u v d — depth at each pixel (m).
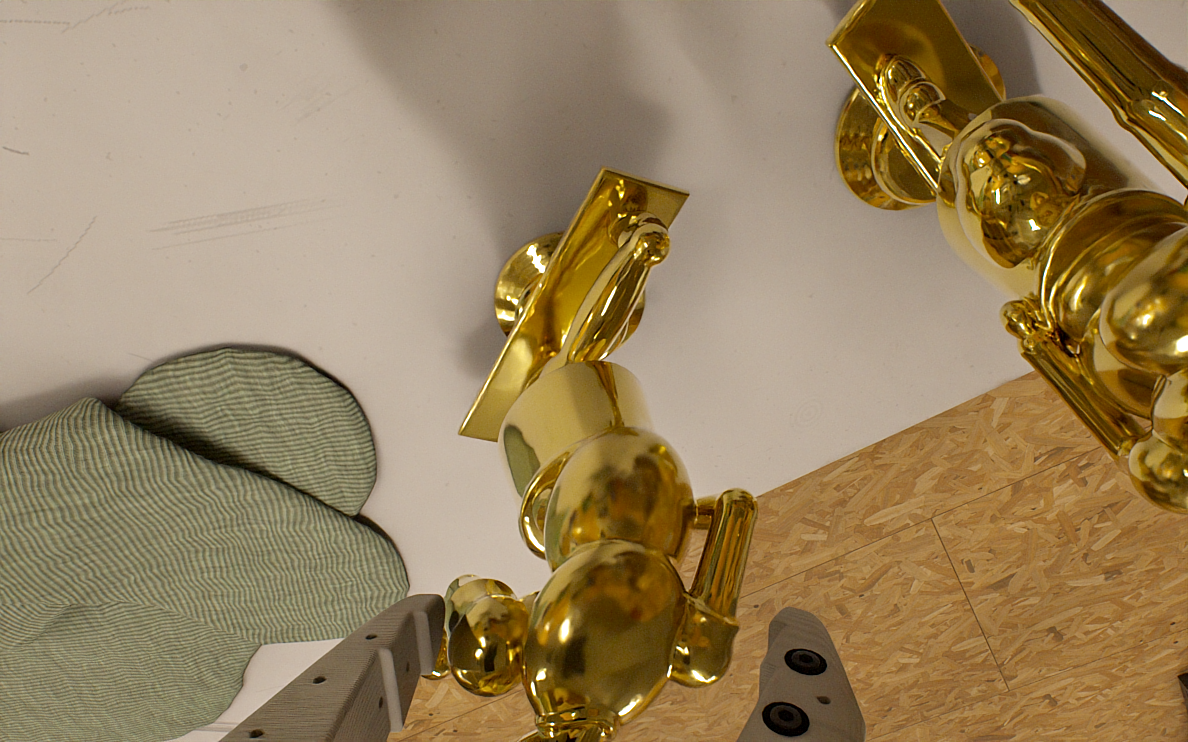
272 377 0.192
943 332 0.205
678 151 0.169
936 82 0.147
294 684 0.093
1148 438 0.096
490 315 0.190
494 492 0.227
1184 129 0.087
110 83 0.151
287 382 0.193
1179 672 1.434
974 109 0.151
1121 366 0.103
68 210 0.166
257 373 0.191
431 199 0.171
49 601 0.214
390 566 0.239
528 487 0.128
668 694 1.335
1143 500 1.122
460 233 0.176
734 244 0.184
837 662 0.096
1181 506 0.093
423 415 0.208
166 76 0.151
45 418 0.190
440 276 0.183
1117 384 0.105
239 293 0.181
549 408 0.136
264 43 0.149
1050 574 1.213
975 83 0.148
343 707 0.089
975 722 1.486
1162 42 0.163
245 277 0.179
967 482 1.067
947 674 1.370
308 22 0.147
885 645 1.297
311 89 0.155
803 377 0.210
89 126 0.156
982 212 0.112
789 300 0.195
